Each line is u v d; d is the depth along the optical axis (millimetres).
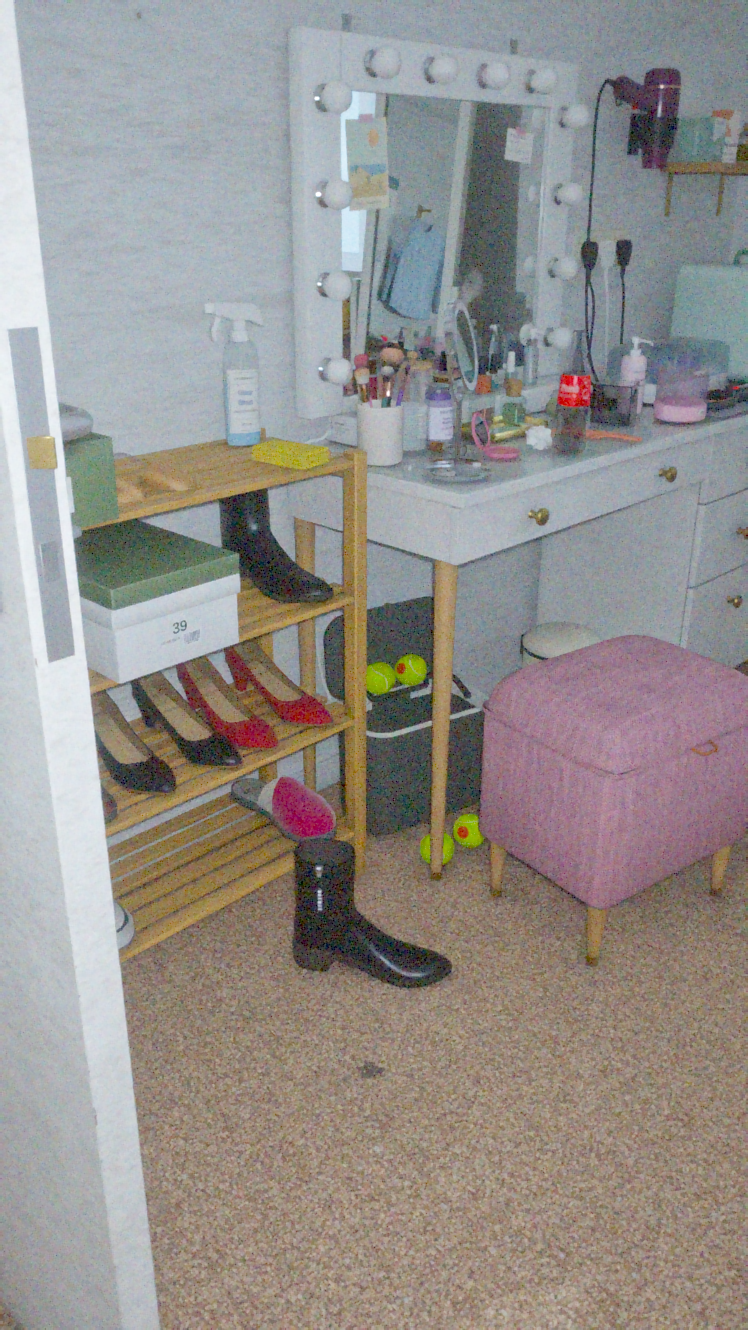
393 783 2127
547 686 1775
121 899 1804
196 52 1653
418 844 2158
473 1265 1315
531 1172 1440
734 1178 1433
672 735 1698
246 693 2003
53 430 684
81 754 772
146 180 1654
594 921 1781
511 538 1851
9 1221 1142
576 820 1726
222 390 1870
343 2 1819
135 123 1615
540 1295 1280
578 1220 1373
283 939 1883
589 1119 1522
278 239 1863
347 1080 1587
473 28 2046
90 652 1524
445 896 2000
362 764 1956
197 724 1832
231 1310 1261
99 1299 1013
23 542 691
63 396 1658
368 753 2102
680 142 2574
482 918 1940
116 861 1988
